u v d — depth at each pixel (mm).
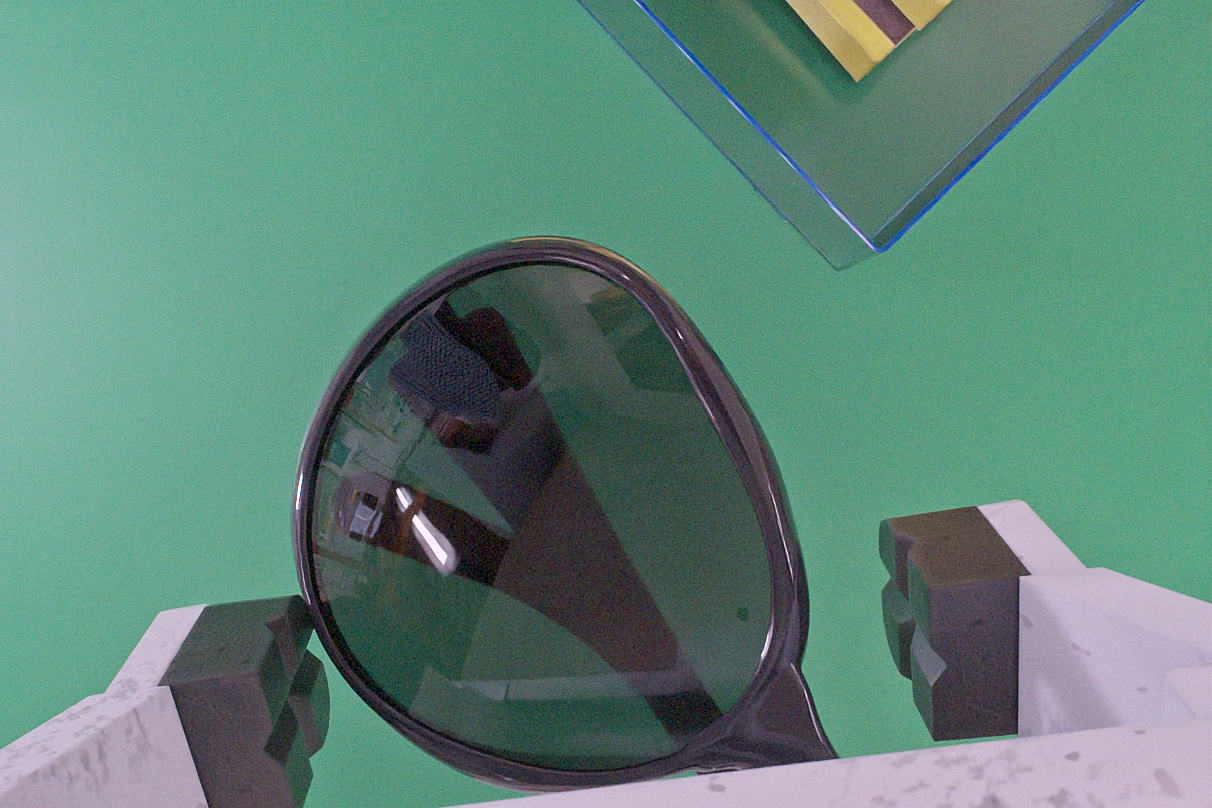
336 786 426
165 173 427
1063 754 64
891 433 436
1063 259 440
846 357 436
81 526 423
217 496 425
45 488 423
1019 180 440
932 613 100
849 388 436
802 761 96
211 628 109
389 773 426
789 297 436
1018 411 439
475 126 432
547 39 434
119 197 426
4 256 424
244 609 112
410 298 127
